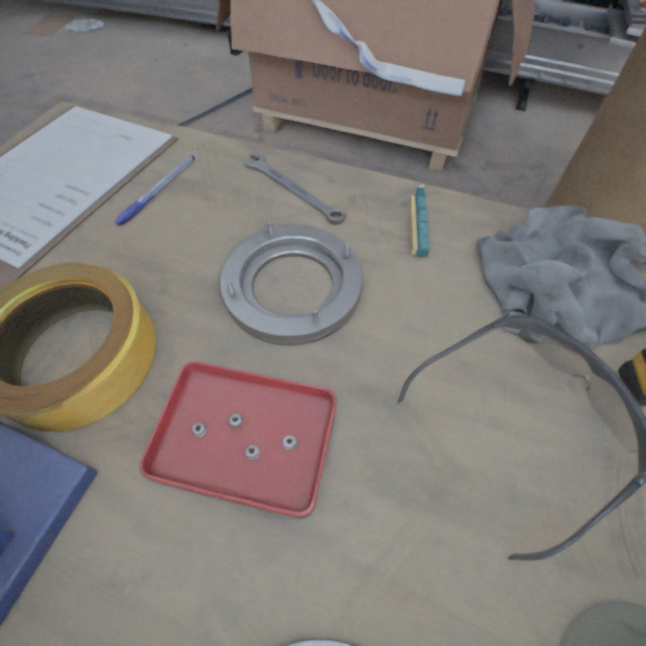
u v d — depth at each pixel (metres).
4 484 0.319
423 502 0.333
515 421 0.370
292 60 1.651
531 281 0.409
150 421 0.372
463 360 0.405
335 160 1.843
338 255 0.455
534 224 0.483
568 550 0.312
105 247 0.492
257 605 0.294
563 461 0.350
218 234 0.503
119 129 0.625
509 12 1.957
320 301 0.446
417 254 0.477
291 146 1.904
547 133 1.968
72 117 0.647
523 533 0.319
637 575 0.301
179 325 0.429
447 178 1.771
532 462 0.350
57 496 0.315
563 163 1.835
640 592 0.295
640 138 0.933
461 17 1.263
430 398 0.383
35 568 0.302
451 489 0.338
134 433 0.365
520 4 1.384
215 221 0.516
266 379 0.374
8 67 2.403
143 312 0.398
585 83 1.943
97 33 2.645
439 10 1.273
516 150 1.888
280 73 1.717
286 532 0.321
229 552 0.313
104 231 0.508
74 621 0.287
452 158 1.851
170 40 2.560
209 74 2.299
